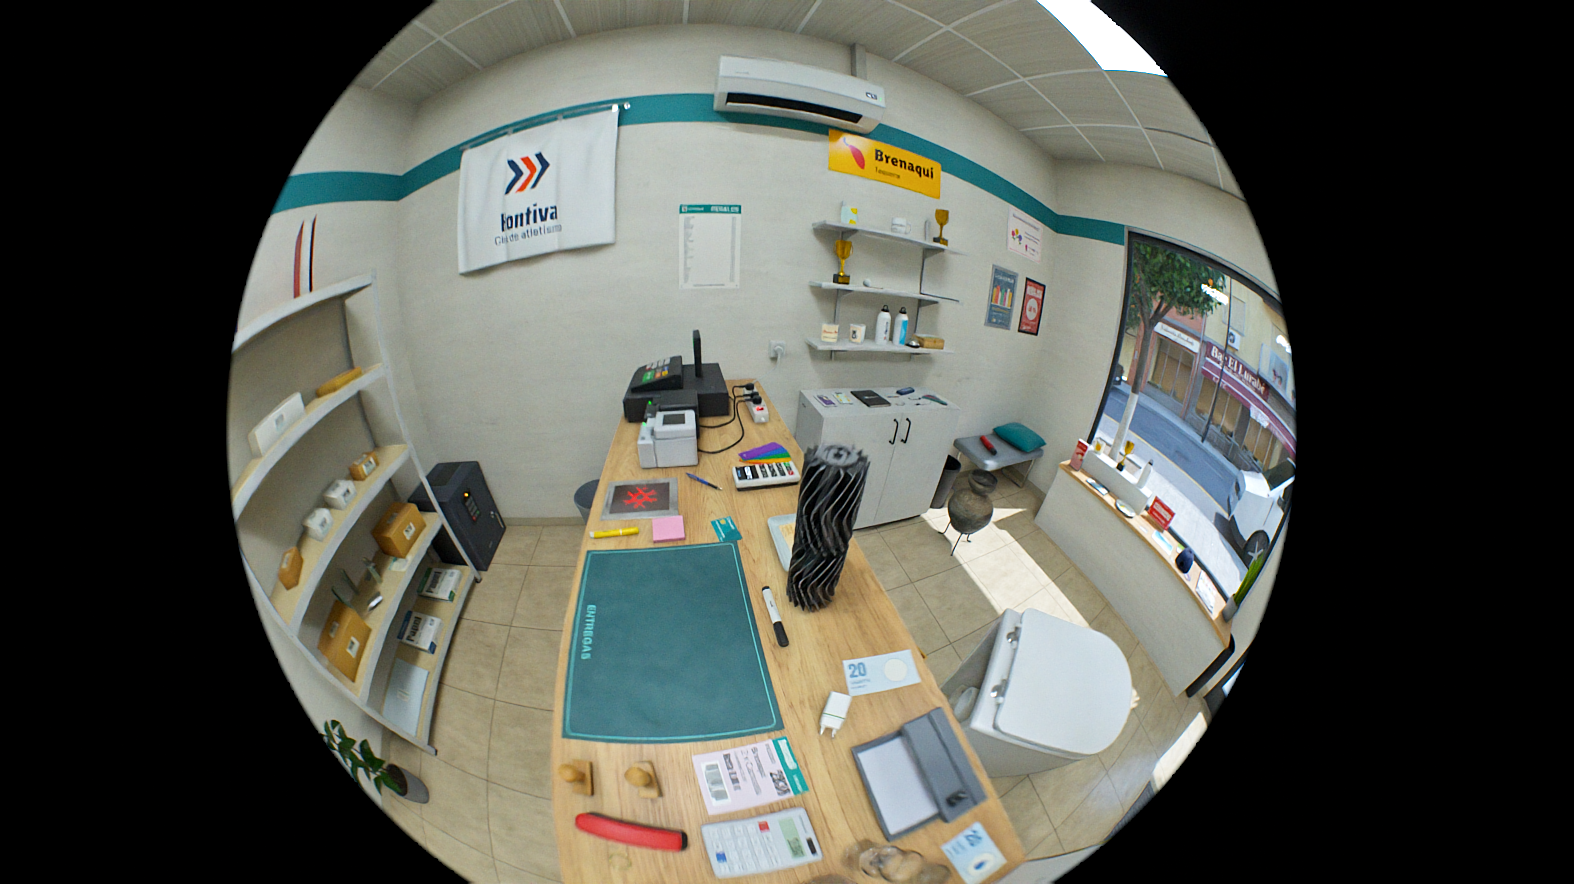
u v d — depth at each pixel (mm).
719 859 160
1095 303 1540
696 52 894
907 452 1801
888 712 387
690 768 306
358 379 606
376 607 557
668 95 1010
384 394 996
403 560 830
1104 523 1365
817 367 1851
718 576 656
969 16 377
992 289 1839
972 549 1863
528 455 1690
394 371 1076
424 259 1003
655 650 489
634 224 1307
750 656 495
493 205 994
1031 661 621
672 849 159
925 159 1364
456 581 1197
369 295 755
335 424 599
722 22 787
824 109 1074
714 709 401
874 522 2013
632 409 1241
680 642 510
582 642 475
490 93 663
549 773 618
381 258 772
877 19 646
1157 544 902
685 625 544
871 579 654
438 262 1051
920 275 1711
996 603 1454
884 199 1466
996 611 1405
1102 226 1235
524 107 811
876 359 1906
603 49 754
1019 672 603
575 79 819
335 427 599
